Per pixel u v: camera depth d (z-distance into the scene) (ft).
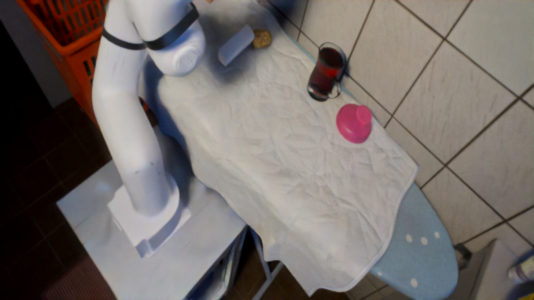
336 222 1.961
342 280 1.933
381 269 1.917
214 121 2.137
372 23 2.256
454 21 1.872
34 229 4.329
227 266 3.424
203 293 3.877
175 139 2.794
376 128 2.395
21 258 4.153
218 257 2.413
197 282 2.317
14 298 3.945
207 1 2.656
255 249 4.748
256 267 4.632
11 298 3.940
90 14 4.776
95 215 2.385
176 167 2.677
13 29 4.083
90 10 4.741
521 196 2.100
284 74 2.480
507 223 2.269
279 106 2.329
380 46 2.300
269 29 2.673
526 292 2.209
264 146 2.148
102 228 2.352
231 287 4.220
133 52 1.727
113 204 2.199
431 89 2.181
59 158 4.830
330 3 2.426
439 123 2.261
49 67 4.735
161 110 2.415
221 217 2.554
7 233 4.251
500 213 2.267
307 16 2.647
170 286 2.260
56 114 5.144
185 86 2.222
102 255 2.270
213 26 2.577
